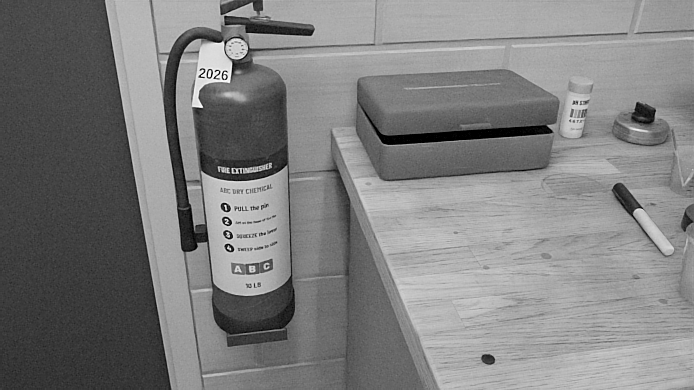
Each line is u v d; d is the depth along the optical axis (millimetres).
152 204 961
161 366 1197
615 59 985
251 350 1148
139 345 1162
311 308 1124
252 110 759
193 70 872
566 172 822
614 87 1010
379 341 859
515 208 741
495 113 774
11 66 876
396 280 620
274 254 878
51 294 1073
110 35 879
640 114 910
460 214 728
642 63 997
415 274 628
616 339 549
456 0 890
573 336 552
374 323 883
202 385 1175
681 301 595
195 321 1093
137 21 824
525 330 558
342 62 906
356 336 1038
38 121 921
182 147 926
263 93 762
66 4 849
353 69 914
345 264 1088
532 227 706
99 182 987
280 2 848
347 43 893
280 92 784
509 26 925
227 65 762
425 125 764
